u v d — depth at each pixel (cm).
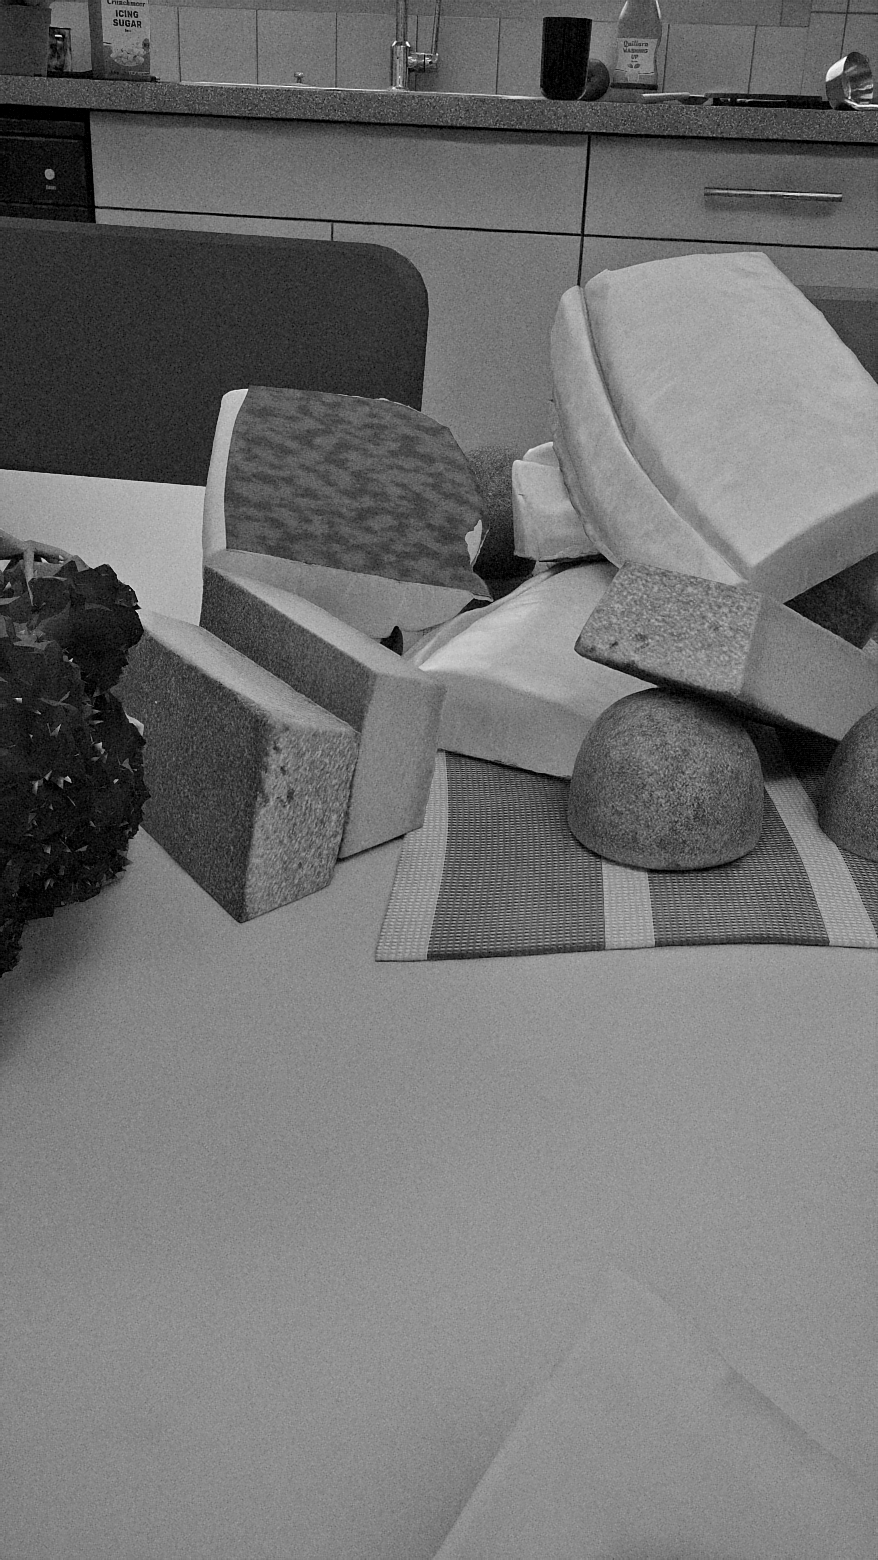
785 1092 28.9
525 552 50.4
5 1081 28.3
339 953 32.9
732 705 39.0
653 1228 25.2
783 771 42.6
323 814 34.5
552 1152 26.9
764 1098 28.7
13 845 22.7
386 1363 22.3
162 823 37.0
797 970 33.0
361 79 285.6
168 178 243.1
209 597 42.6
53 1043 29.4
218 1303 23.3
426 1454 20.9
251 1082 28.5
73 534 62.7
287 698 35.4
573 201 233.4
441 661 42.6
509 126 227.2
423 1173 26.3
